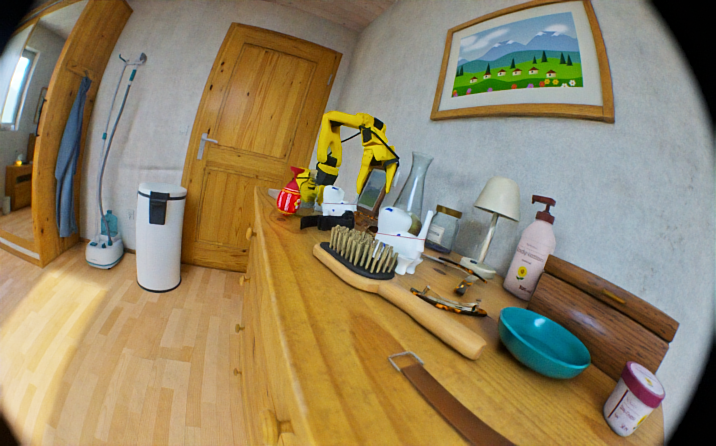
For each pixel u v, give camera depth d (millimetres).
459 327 160
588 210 297
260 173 1791
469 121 614
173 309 1203
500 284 387
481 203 401
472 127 603
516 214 366
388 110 1065
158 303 1185
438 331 161
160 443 445
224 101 1516
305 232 379
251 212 1858
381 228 325
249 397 490
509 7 385
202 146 1549
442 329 160
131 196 1440
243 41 1382
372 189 881
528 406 94
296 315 155
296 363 111
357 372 116
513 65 437
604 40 162
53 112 563
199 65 1346
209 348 1045
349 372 114
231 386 873
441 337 158
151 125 1351
